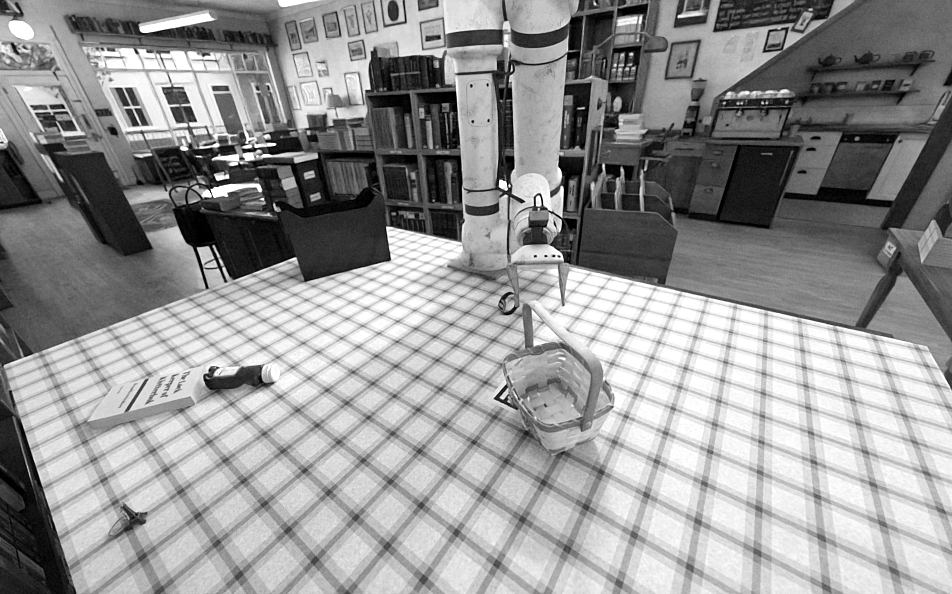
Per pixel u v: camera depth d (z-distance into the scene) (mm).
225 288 1270
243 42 9083
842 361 801
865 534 497
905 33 4132
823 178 4677
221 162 5937
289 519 551
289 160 2465
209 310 1136
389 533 527
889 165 4265
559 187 1100
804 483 564
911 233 1743
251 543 523
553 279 1215
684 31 4041
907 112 4359
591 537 510
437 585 468
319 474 616
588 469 601
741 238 3778
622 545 499
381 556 501
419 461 629
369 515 551
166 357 929
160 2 7812
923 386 727
